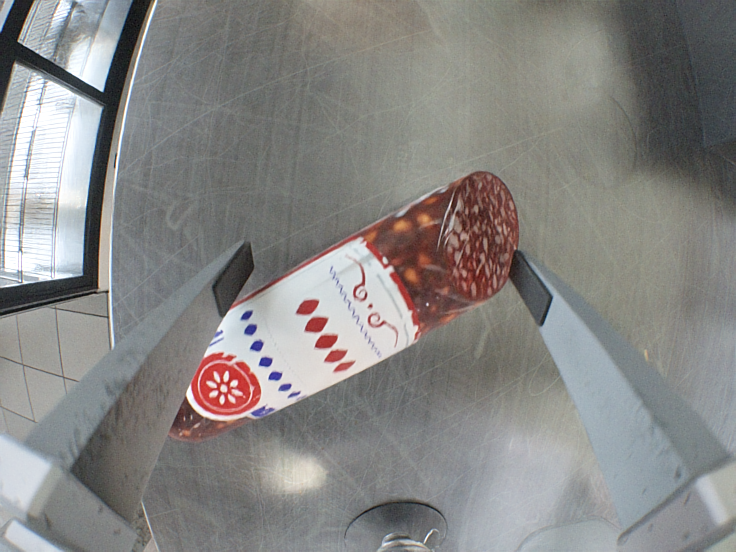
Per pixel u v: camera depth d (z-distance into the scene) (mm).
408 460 157
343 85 138
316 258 115
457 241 108
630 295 156
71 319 1030
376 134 141
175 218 140
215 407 105
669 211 153
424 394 154
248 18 132
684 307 159
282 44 135
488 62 140
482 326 152
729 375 170
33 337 1025
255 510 156
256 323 105
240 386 104
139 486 54
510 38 139
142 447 58
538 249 150
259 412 112
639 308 157
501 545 168
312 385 110
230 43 133
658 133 148
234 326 107
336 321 102
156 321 75
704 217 155
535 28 139
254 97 137
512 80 142
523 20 138
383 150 142
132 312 143
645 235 153
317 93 138
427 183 145
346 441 154
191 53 132
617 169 149
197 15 130
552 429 160
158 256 141
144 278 142
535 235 149
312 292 105
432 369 153
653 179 150
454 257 106
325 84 138
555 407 159
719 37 112
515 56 140
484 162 145
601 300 155
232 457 152
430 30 137
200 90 135
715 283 160
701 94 143
